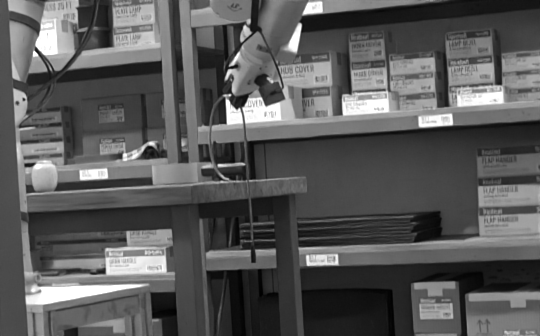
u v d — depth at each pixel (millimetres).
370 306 4540
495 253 4189
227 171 3232
